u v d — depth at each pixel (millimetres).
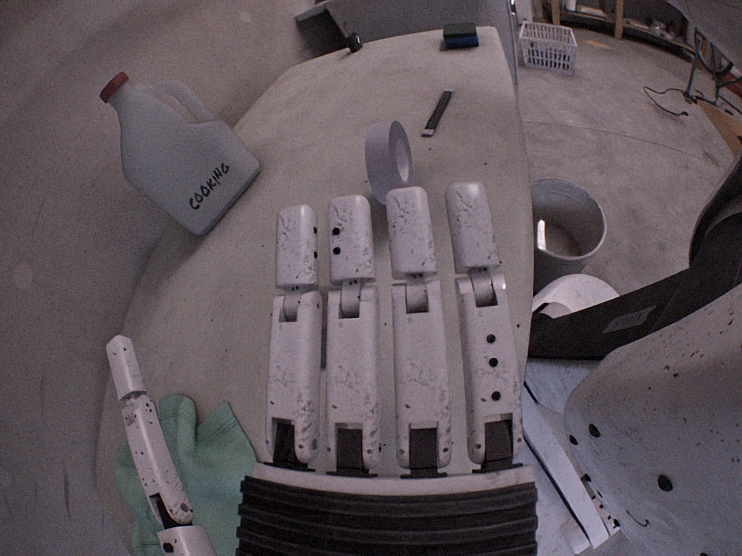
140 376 88
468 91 296
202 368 248
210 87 471
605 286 445
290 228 92
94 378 318
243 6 444
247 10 461
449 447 62
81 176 269
